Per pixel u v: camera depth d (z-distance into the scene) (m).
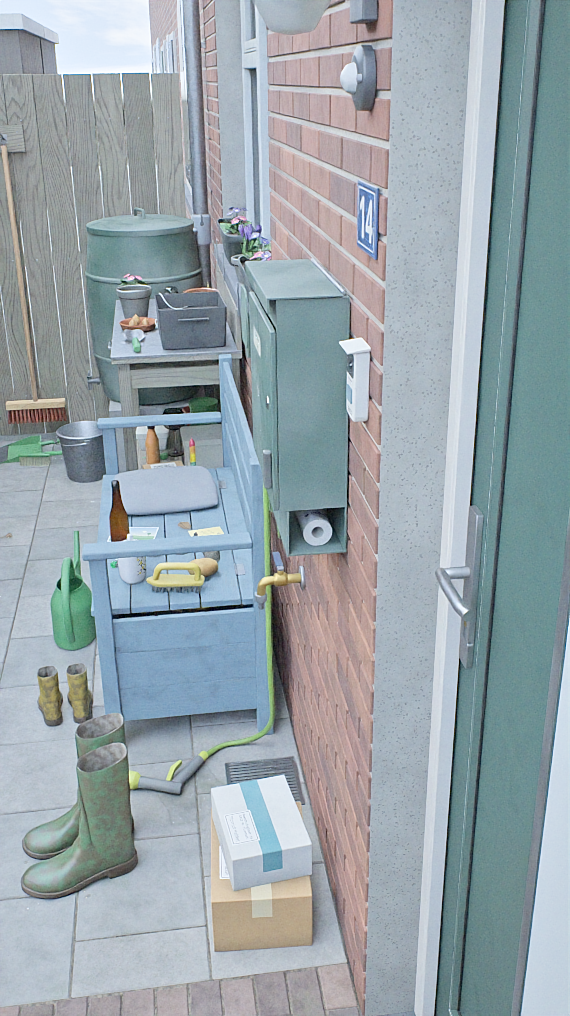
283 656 3.026
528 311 1.251
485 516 1.433
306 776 2.647
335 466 1.719
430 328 1.418
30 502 4.455
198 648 2.716
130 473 3.480
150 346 3.612
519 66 1.189
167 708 2.782
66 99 4.578
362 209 1.452
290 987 2.065
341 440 1.701
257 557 2.614
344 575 1.850
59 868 2.307
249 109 4.088
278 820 2.186
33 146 4.640
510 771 1.443
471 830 1.645
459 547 1.516
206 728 2.891
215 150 4.380
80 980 2.089
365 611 1.667
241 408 2.971
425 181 1.333
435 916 1.834
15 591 3.681
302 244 2.110
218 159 4.316
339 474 1.727
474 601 1.498
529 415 1.272
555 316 1.167
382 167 1.334
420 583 1.591
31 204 4.743
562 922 1.288
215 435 4.054
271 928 2.131
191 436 4.047
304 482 1.723
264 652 2.738
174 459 4.240
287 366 1.633
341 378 1.655
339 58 1.569
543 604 1.268
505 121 1.247
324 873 2.359
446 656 1.596
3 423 5.161
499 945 1.553
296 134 2.053
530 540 1.299
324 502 1.745
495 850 1.540
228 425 3.388
